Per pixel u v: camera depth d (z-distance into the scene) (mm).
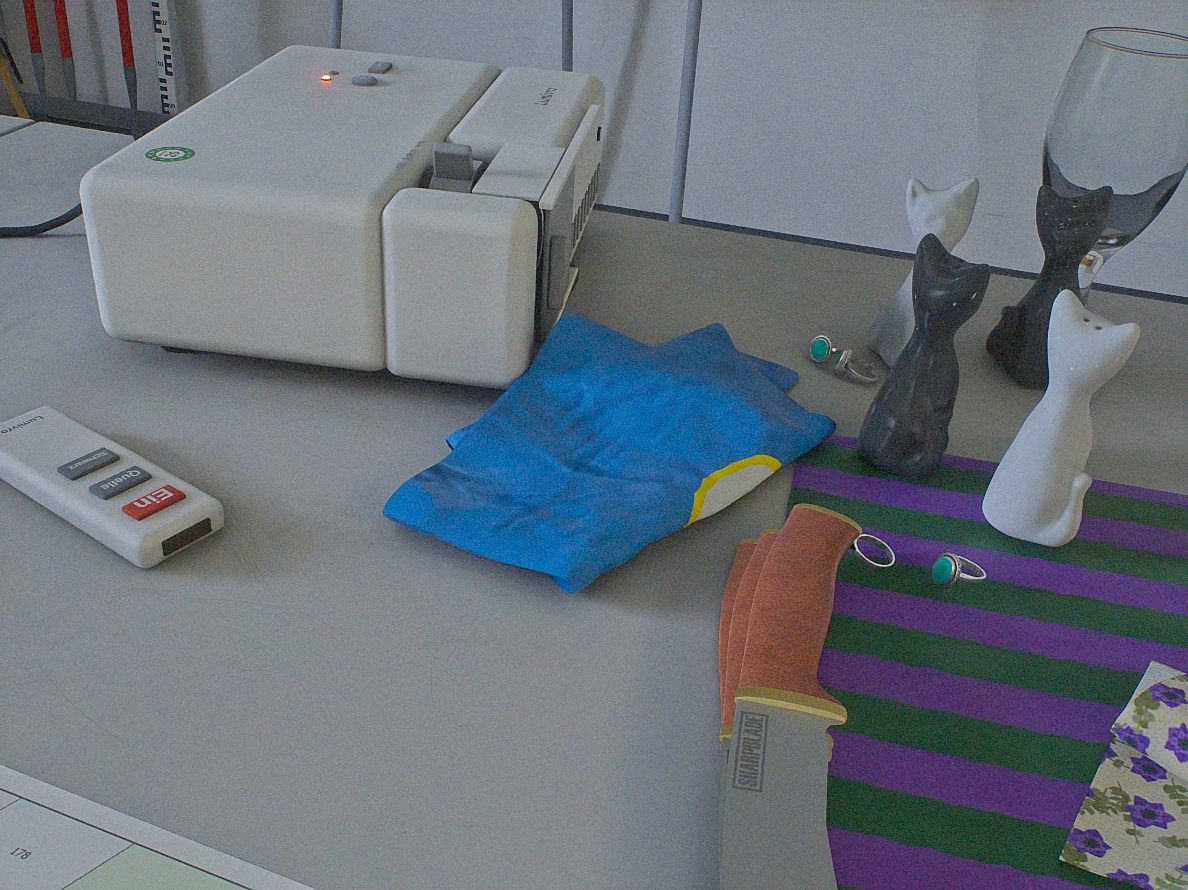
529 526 504
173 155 607
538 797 398
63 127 974
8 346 647
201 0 2901
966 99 2518
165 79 2944
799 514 503
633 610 486
